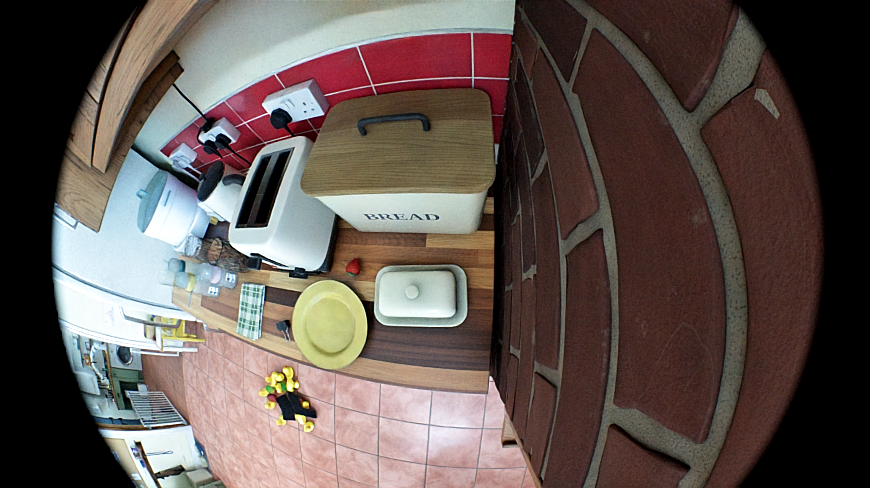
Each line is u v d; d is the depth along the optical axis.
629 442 0.056
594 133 0.117
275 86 0.371
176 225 0.477
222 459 1.013
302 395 1.249
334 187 0.337
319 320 0.476
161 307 0.521
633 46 0.058
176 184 0.459
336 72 0.366
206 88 0.307
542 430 0.157
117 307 0.626
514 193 0.394
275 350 0.470
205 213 0.593
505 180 0.500
